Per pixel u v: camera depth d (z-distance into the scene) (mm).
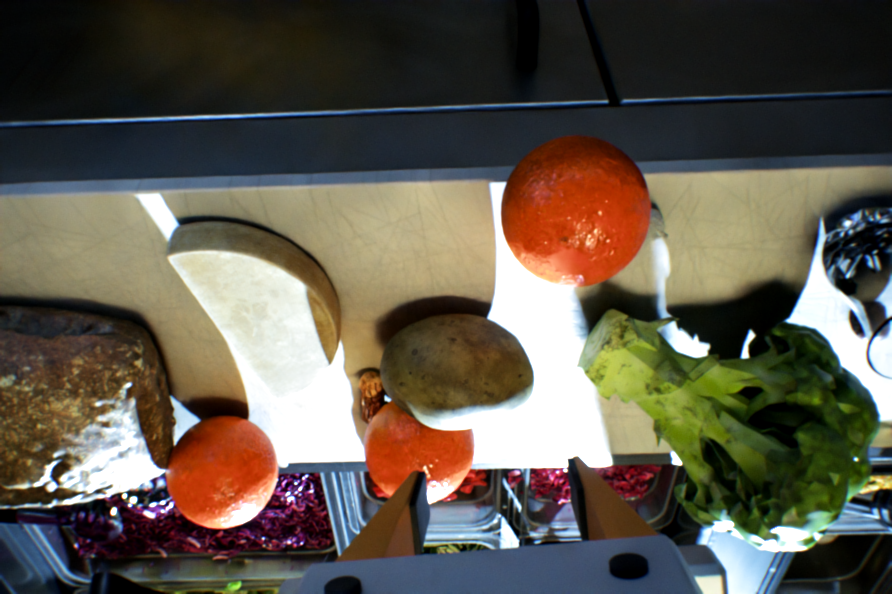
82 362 477
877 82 590
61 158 557
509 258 485
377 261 486
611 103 614
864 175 445
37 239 474
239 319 478
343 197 454
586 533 225
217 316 476
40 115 601
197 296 465
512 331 528
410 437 514
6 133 584
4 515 732
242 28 699
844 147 530
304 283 462
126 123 595
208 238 448
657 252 482
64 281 496
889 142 532
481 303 510
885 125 548
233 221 465
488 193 453
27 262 486
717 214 463
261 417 587
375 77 625
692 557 149
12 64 665
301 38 680
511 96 596
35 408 471
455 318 492
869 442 443
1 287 500
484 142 551
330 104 597
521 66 623
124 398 488
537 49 618
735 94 585
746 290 504
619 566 123
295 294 467
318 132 569
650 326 486
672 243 478
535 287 501
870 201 457
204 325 523
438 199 455
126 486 538
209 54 665
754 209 461
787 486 427
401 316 518
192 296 505
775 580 778
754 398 471
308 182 451
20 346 477
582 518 224
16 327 495
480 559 136
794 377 443
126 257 484
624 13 692
